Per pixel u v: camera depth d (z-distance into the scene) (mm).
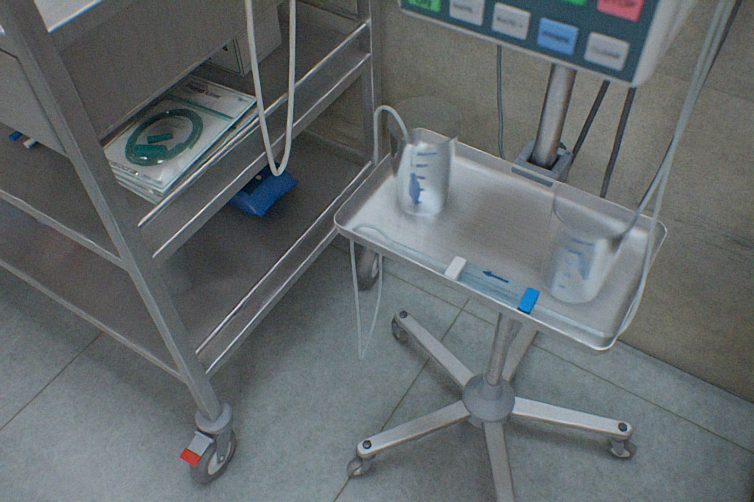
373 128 1144
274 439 1217
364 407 1254
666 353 1285
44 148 906
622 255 655
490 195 710
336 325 1369
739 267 1053
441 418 1135
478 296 611
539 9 428
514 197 707
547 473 1169
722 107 890
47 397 1279
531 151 725
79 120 610
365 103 1112
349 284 1434
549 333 591
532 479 1163
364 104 1115
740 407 1240
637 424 1223
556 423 1133
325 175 1261
